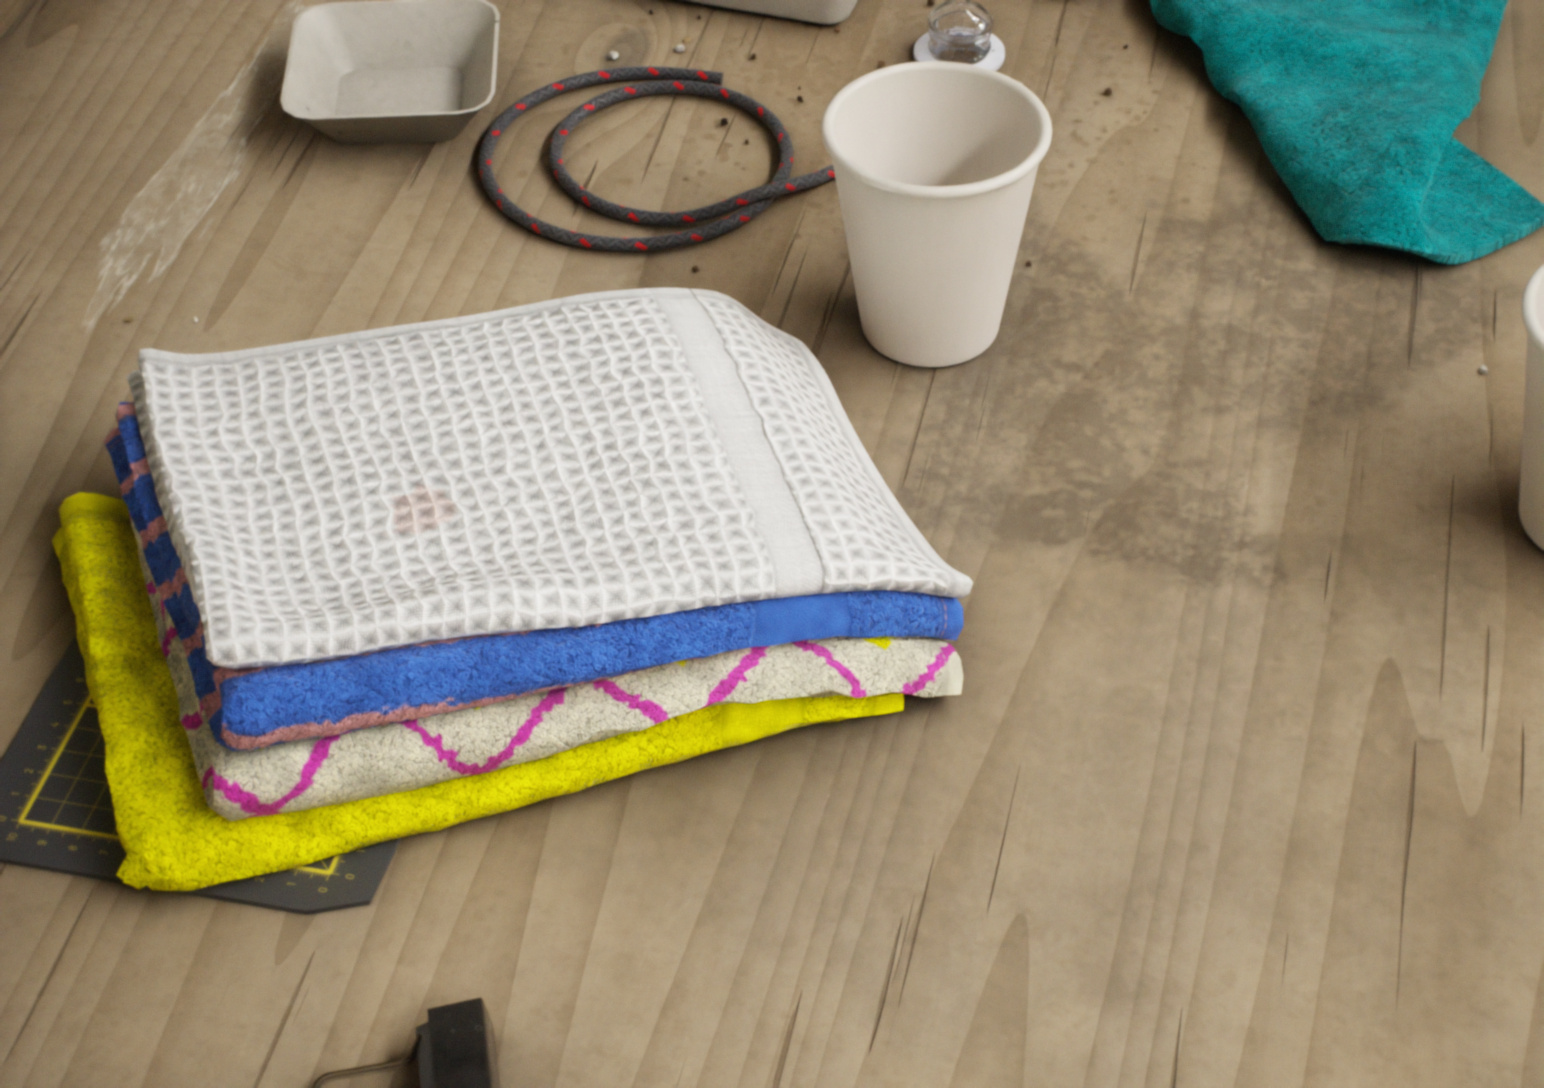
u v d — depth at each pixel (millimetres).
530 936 774
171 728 809
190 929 777
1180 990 757
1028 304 984
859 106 934
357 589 796
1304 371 954
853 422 937
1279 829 799
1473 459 919
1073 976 761
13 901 786
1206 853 793
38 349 973
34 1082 739
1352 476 913
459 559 807
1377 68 1049
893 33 1118
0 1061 744
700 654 799
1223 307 981
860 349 967
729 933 774
